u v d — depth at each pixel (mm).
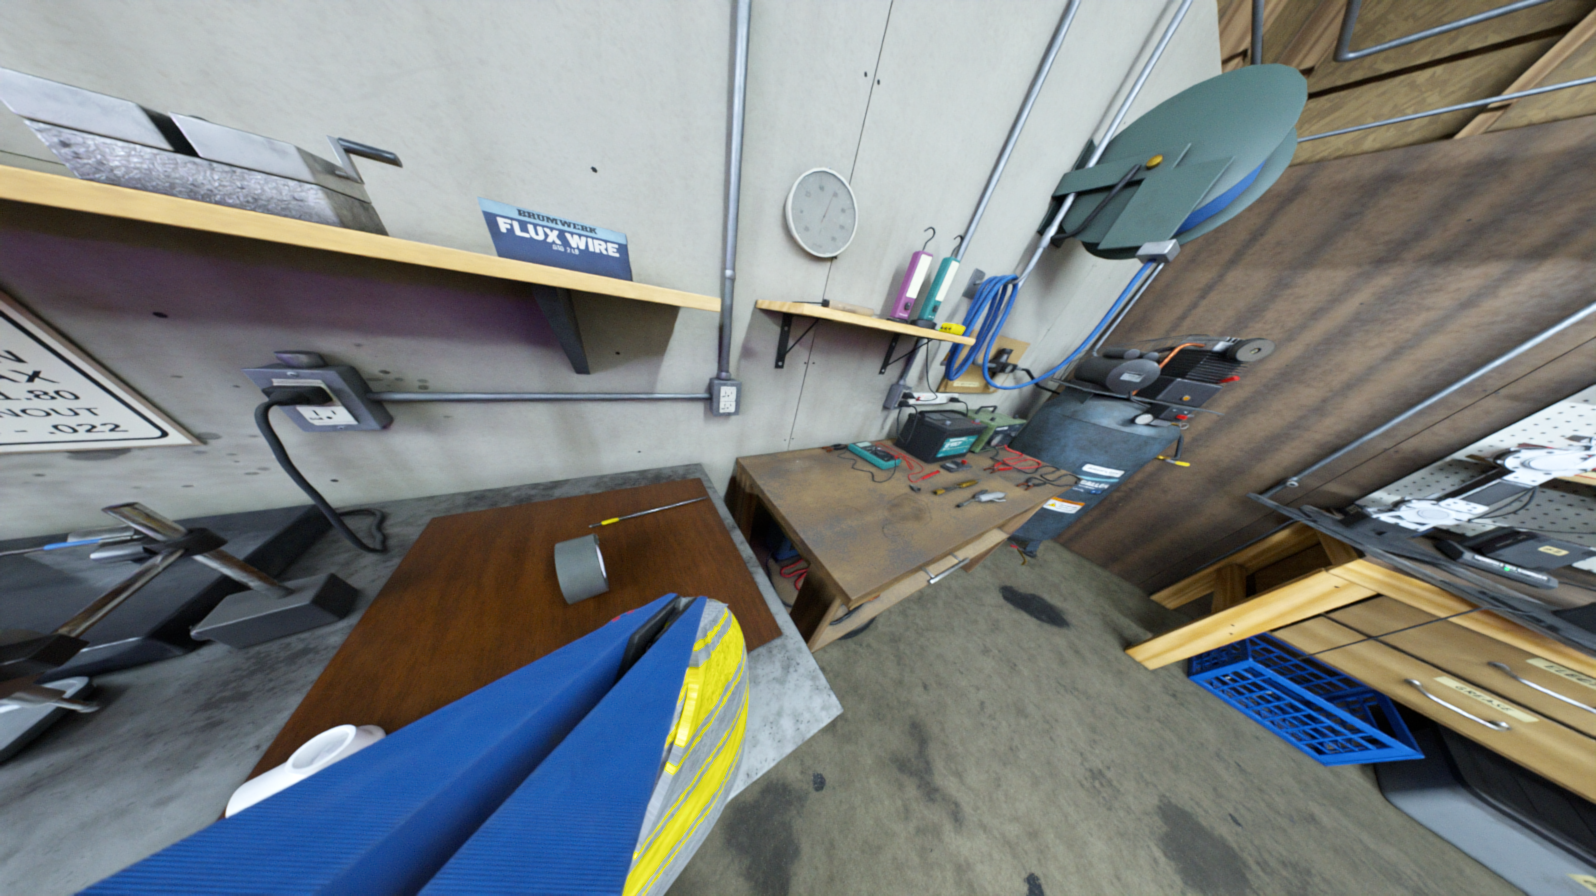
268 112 265
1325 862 762
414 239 345
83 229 259
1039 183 747
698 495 628
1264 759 958
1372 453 1064
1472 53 905
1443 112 880
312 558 378
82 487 340
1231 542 1352
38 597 268
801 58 407
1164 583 1550
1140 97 734
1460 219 902
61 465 324
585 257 310
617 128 367
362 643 304
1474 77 908
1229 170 584
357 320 361
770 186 479
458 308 396
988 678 1058
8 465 309
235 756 228
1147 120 656
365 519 444
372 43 269
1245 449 1281
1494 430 909
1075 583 1594
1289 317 1152
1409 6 961
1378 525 843
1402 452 1022
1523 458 698
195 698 252
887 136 517
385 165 308
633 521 526
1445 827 834
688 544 497
